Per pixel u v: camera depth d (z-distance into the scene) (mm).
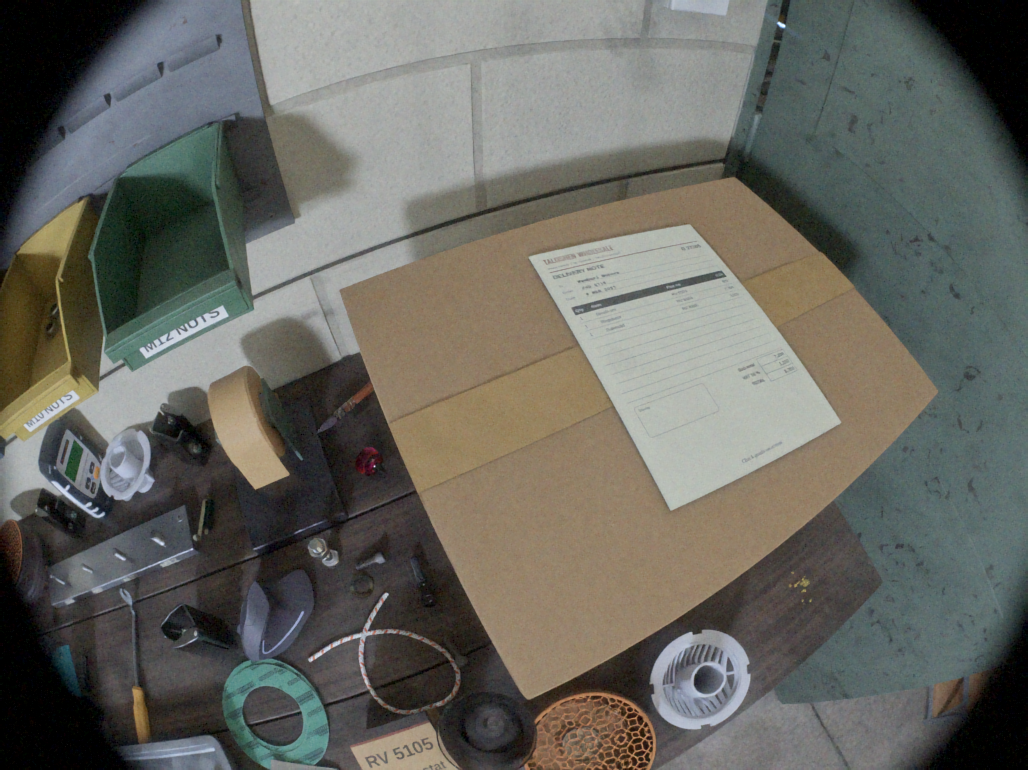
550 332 335
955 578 488
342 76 347
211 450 545
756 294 364
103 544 439
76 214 261
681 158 628
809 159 563
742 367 322
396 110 403
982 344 398
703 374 318
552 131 506
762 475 281
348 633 443
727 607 468
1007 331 353
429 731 339
